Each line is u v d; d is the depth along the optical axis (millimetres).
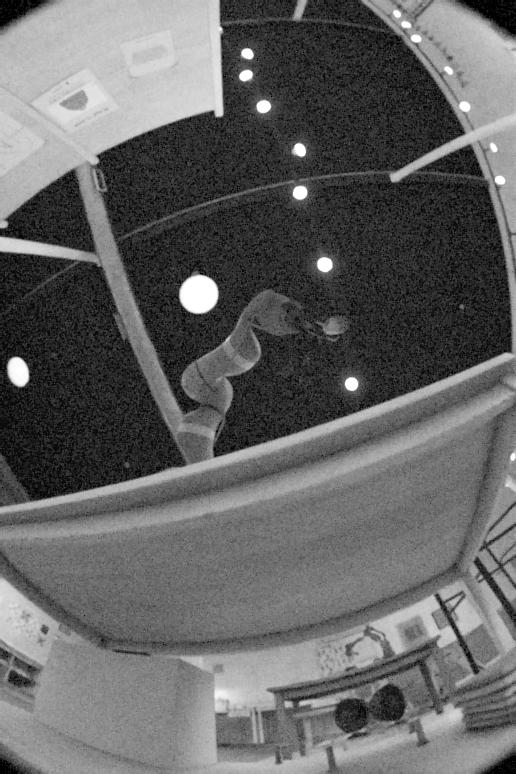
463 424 347
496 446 430
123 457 4299
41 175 970
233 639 679
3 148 535
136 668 403
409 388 4196
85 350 3609
